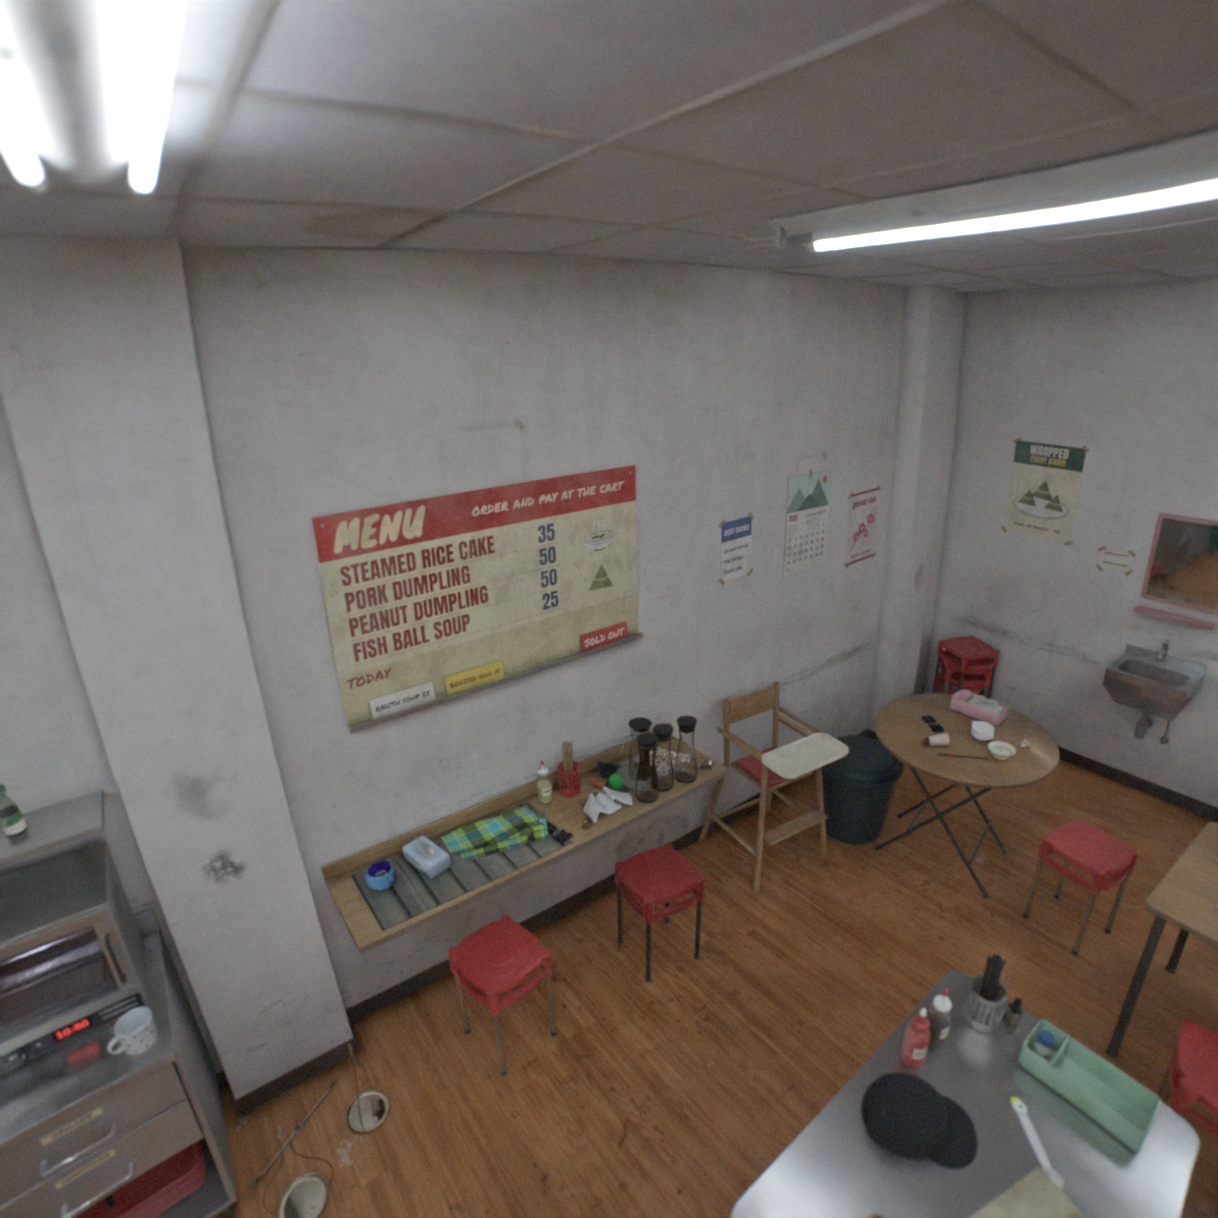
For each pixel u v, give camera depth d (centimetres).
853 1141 151.9
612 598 291.0
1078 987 263.5
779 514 344.7
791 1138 217.3
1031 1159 146.0
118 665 175.3
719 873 346.8
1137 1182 141.7
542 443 254.6
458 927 288.7
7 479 161.9
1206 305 311.2
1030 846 346.0
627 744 318.5
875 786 339.8
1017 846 346.9
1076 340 361.3
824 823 344.4
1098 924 293.0
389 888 239.2
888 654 431.9
